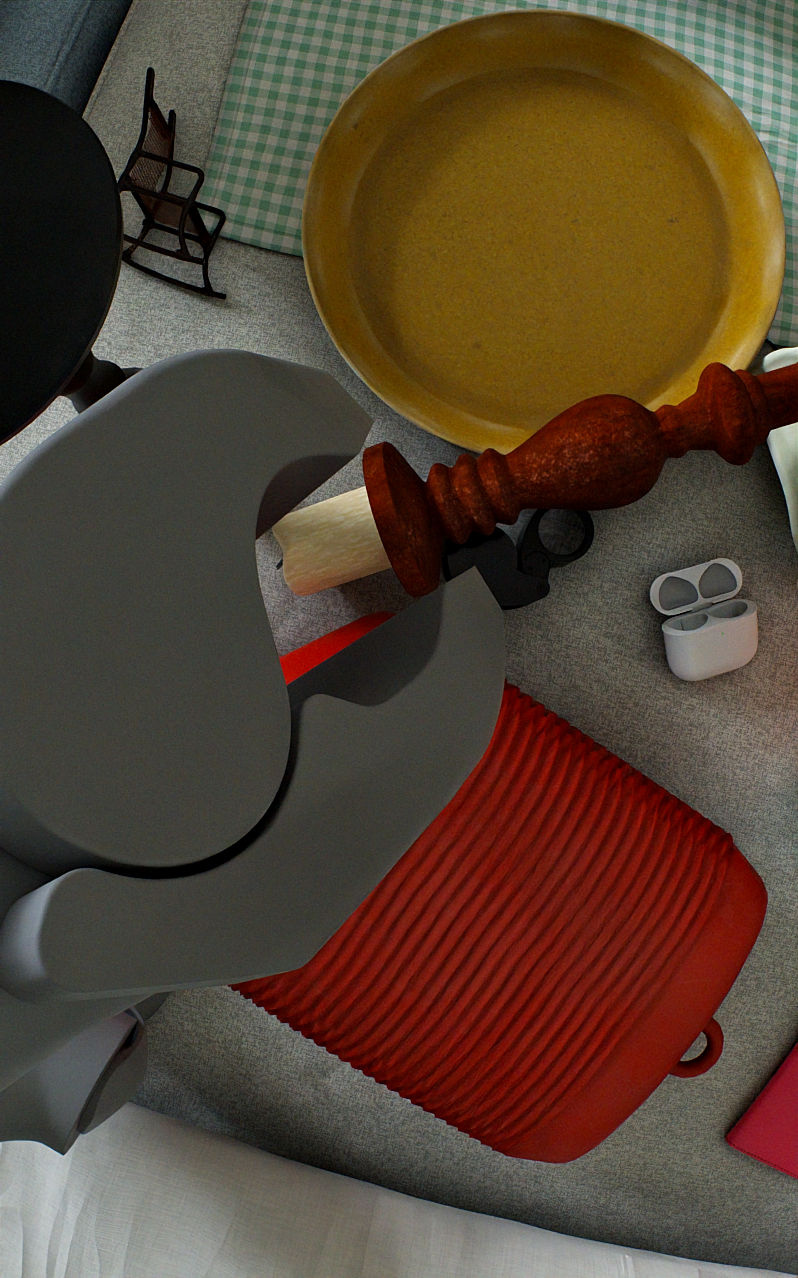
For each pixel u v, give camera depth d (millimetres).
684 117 368
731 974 339
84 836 72
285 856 89
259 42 400
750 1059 399
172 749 84
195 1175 357
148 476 99
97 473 93
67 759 75
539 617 401
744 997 399
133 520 94
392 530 331
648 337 384
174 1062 411
